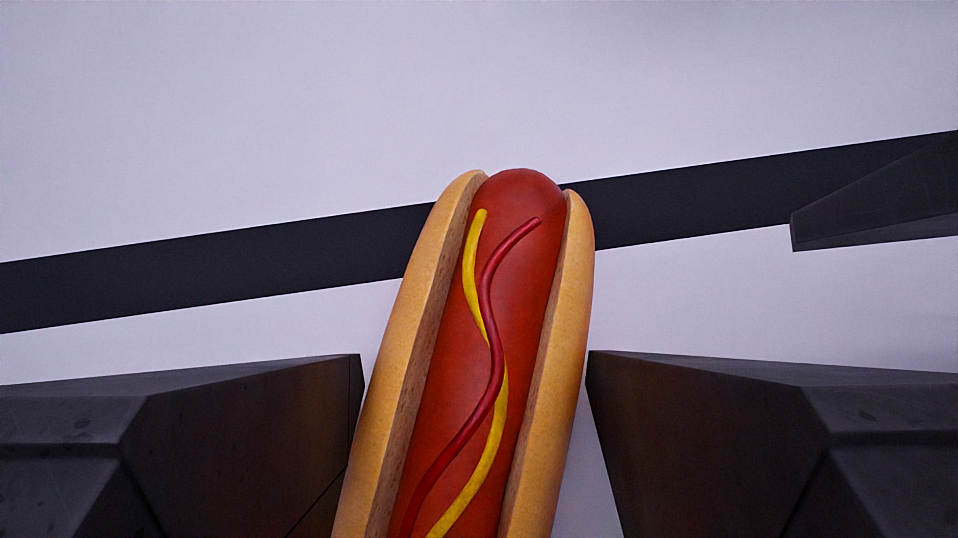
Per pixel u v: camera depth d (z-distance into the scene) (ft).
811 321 0.494
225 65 0.562
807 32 0.557
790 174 0.524
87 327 0.505
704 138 0.534
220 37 0.569
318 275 0.511
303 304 0.506
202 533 0.184
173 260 0.517
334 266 0.513
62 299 0.511
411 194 0.527
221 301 0.508
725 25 0.561
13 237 0.526
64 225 0.528
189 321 0.505
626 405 0.336
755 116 0.538
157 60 0.565
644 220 0.517
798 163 0.526
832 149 0.529
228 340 0.500
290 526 0.271
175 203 0.530
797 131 0.534
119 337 0.503
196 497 0.180
